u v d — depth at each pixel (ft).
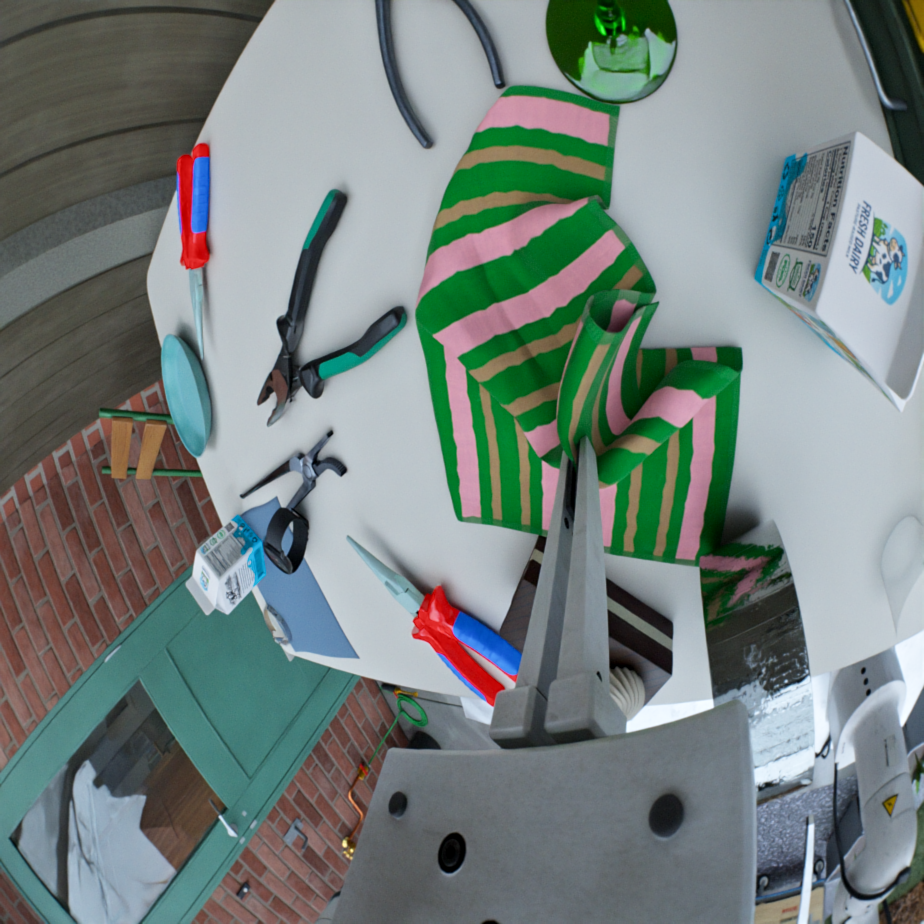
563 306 0.651
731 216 0.470
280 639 1.840
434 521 1.014
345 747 5.662
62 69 0.327
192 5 0.570
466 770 0.260
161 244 1.280
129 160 0.905
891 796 0.357
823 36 0.224
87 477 2.960
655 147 0.495
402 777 0.296
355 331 0.919
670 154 0.487
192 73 0.816
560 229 0.539
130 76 0.599
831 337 0.310
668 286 0.570
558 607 0.373
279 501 1.377
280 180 0.863
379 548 1.167
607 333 0.422
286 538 1.444
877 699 0.650
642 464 0.666
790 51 0.286
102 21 0.343
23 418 1.426
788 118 0.345
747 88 0.368
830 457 0.486
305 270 0.859
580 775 0.197
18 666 1.666
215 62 0.853
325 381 1.029
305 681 5.341
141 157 0.952
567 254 0.572
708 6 0.338
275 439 1.249
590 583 0.352
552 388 0.683
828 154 0.233
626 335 0.522
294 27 0.671
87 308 1.406
